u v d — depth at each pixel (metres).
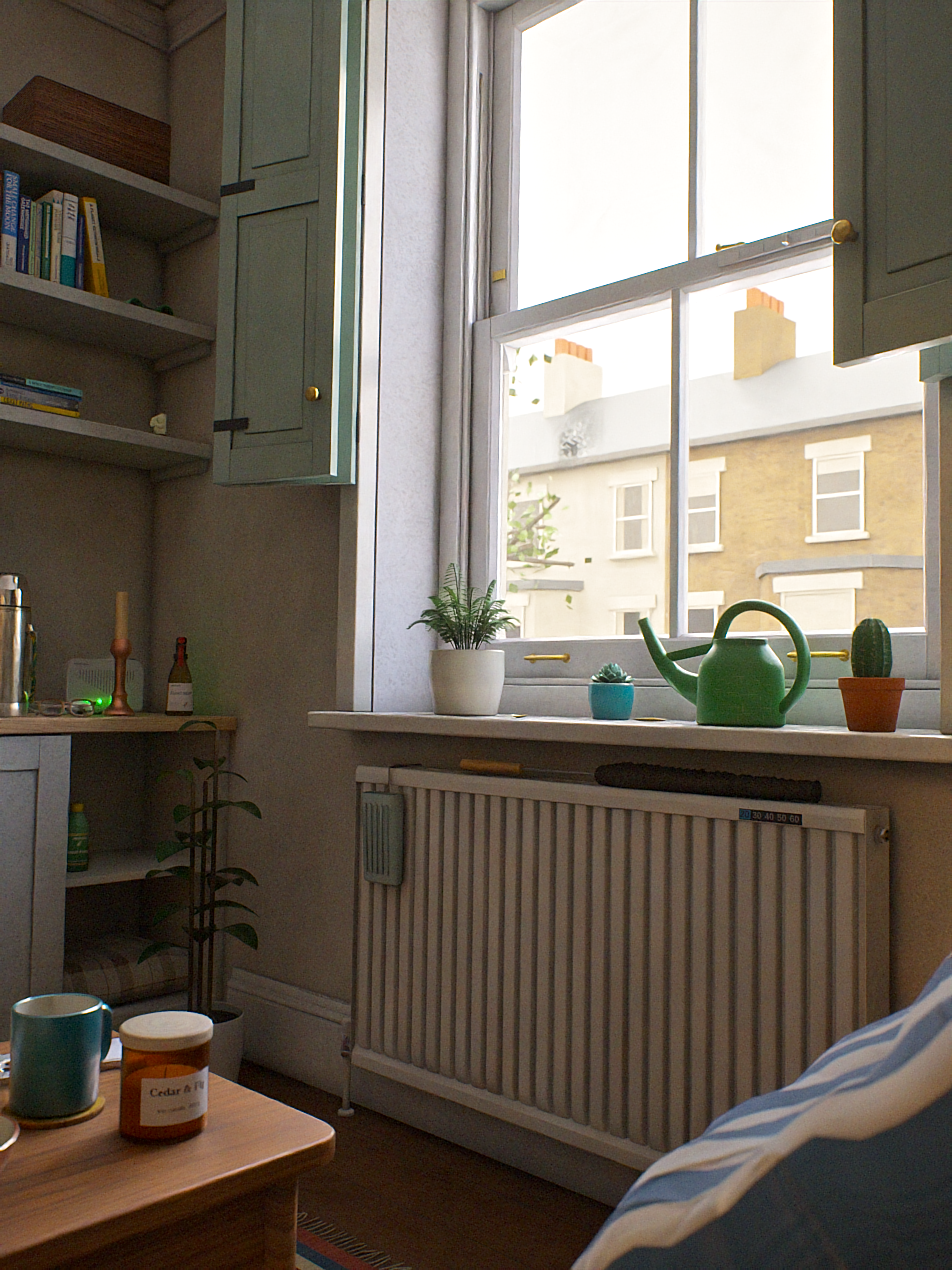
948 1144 0.443
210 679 2.814
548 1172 1.978
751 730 1.631
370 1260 1.691
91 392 2.914
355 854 2.246
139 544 3.003
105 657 2.923
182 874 2.370
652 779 1.778
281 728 2.604
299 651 2.573
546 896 1.904
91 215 2.686
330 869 2.459
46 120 2.593
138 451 2.785
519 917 1.954
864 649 1.596
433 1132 2.175
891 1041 0.678
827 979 1.559
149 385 3.036
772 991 1.611
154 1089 0.990
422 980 2.100
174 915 2.835
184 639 2.680
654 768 1.787
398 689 2.443
